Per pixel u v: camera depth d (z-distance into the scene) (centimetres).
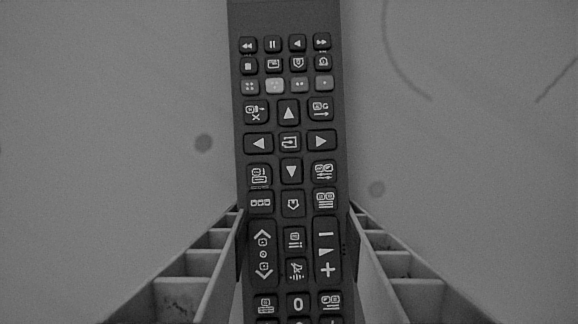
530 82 15.9
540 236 16.0
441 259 16.0
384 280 8.8
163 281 8.6
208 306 7.8
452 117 15.9
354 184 16.0
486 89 15.9
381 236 11.8
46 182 15.9
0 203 15.9
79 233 16.0
